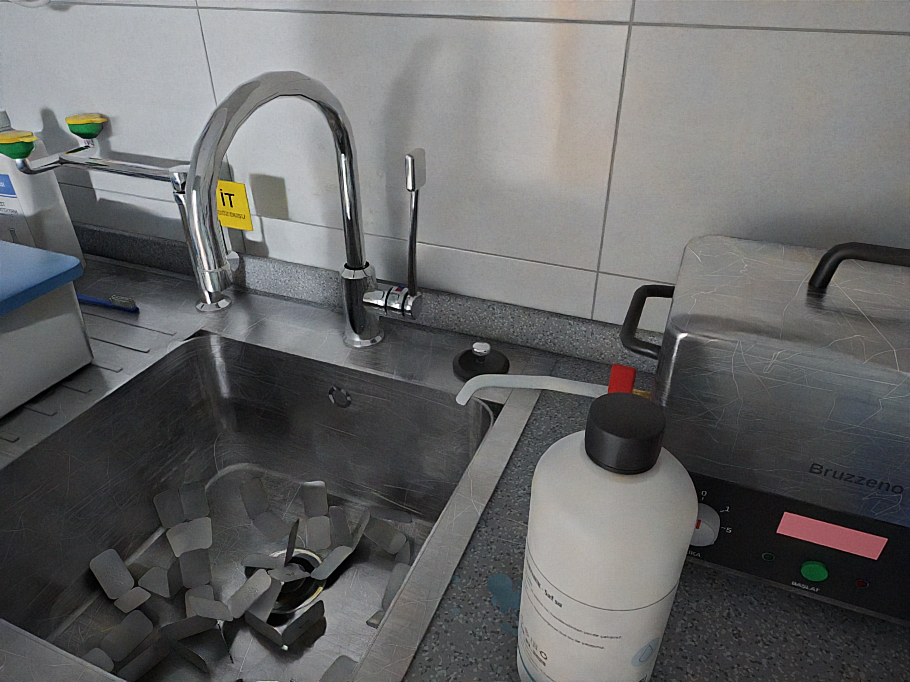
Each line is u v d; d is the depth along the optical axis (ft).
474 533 1.745
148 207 3.056
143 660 2.086
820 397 1.250
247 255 2.926
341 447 2.656
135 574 2.445
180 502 2.632
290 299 2.904
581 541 1.011
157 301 2.876
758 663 1.427
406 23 2.132
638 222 2.170
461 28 2.071
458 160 2.310
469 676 1.404
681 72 1.891
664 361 1.359
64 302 2.263
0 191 2.803
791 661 1.431
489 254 2.463
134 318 2.745
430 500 2.596
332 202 2.622
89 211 3.236
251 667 2.128
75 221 3.295
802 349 1.227
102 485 2.323
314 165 2.564
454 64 2.139
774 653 1.447
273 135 2.567
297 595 2.362
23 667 1.417
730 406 1.336
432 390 2.315
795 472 1.356
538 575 1.141
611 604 1.061
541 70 2.041
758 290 1.384
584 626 1.106
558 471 1.077
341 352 2.511
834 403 1.245
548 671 1.233
